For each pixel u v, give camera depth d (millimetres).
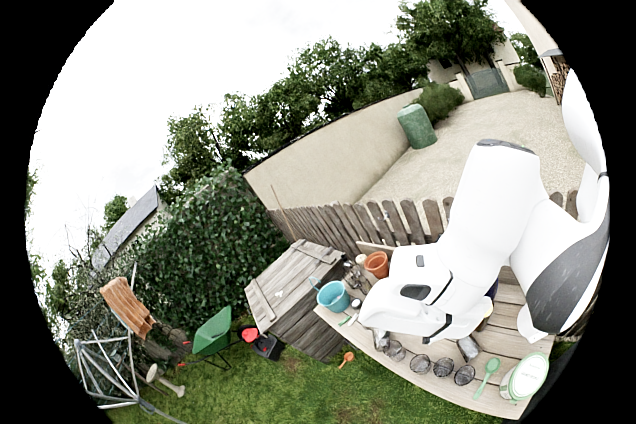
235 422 714
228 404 975
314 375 1164
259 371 1404
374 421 532
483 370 189
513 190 69
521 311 215
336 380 1031
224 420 726
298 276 1342
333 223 1449
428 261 160
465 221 113
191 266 2280
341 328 734
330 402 815
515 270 89
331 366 1171
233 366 1561
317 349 1172
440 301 132
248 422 712
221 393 1153
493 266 95
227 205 2829
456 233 126
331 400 852
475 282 105
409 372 372
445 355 342
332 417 685
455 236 128
